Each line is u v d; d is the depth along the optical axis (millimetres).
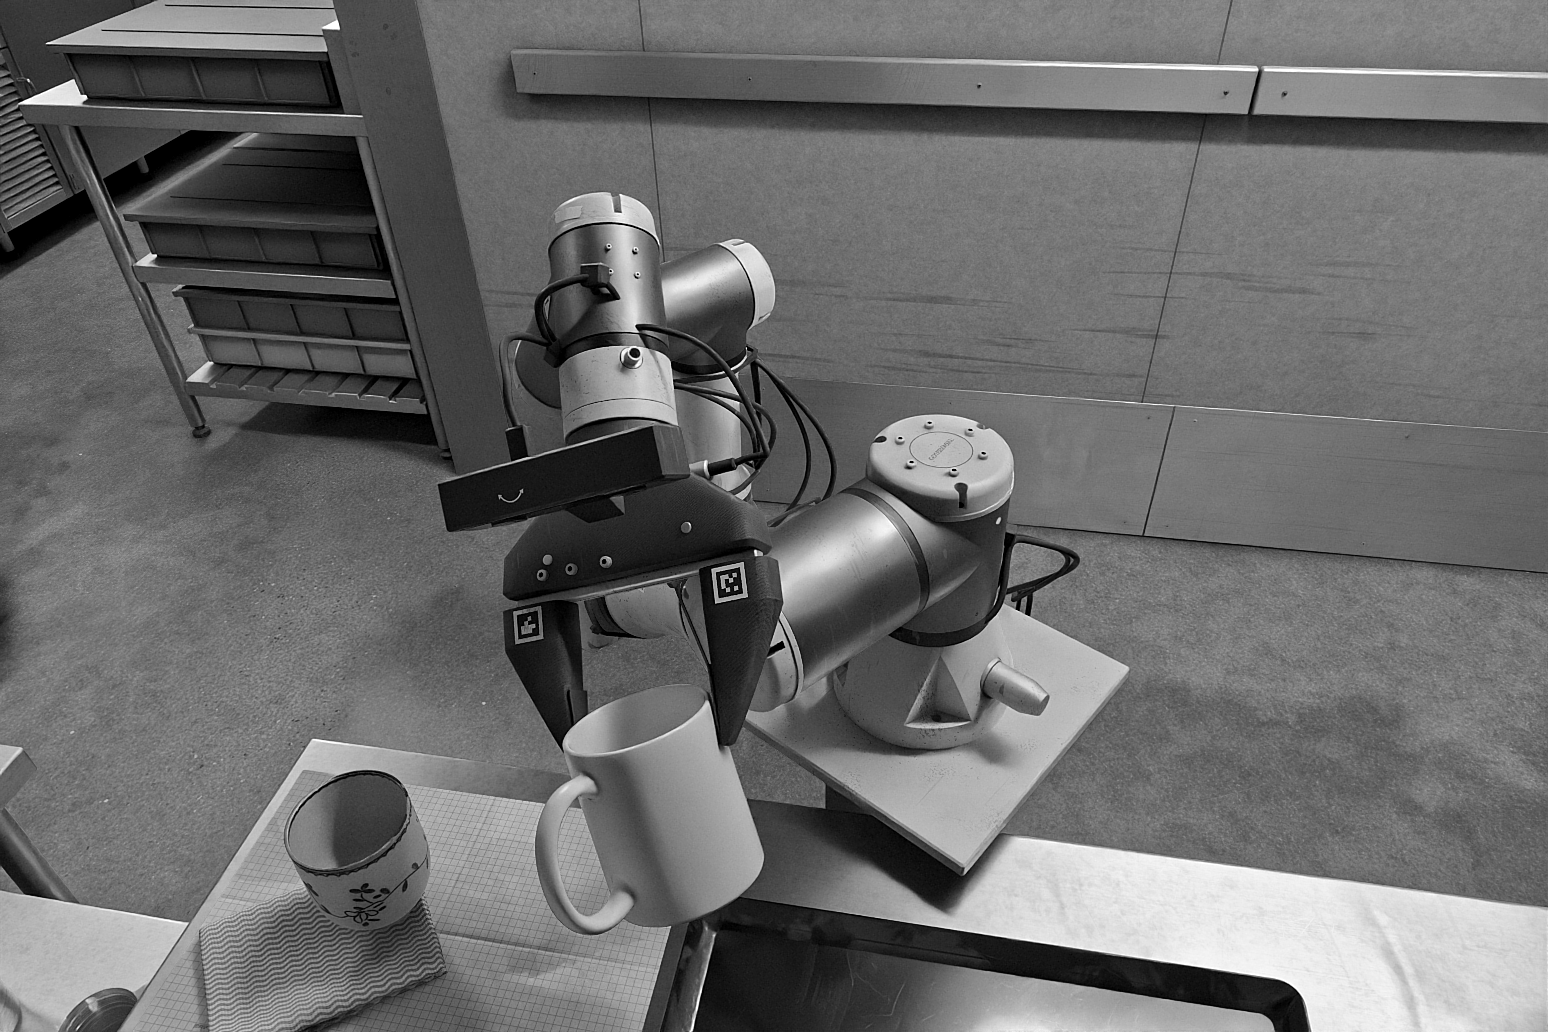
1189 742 1773
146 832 1690
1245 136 1679
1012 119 1728
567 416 575
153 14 2159
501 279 2091
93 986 980
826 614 581
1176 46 1618
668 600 691
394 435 2565
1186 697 1850
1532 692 1838
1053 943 654
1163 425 2022
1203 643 1950
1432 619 1982
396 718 1862
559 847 717
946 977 635
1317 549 2132
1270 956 643
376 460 2484
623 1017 625
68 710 1898
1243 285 1828
